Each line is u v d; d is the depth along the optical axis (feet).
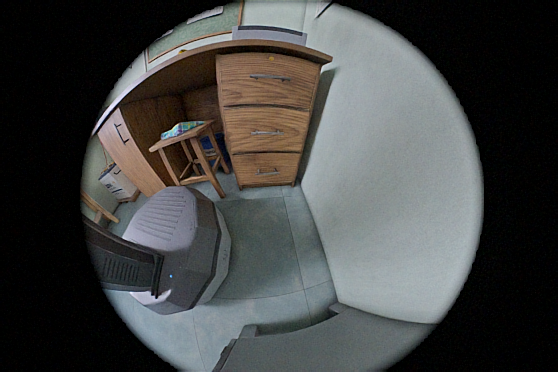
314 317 0.817
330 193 1.350
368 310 0.461
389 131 0.422
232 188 2.211
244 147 1.367
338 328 0.421
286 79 0.641
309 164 1.909
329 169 1.312
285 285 1.145
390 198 0.523
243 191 2.188
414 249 0.292
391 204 0.515
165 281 0.358
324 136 1.280
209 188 2.135
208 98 1.566
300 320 0.793
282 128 1.240
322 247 1.568
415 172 0.311
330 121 1.067
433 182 0.199
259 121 1.102
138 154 0.661
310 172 1.909
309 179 1.986
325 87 0.903
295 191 2.351
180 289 0.401
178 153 1.731
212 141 1.644
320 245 1.590
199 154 1.174
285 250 1.500
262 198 2.121
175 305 0.302
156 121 0.805
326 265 1.363
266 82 0.710
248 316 0.779
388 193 0.539
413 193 0.340
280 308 0.912
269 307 0.909
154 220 0.653
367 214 0.756
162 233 0.607
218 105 1.825
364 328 0.278
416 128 0.222
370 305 0.471
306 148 1.938
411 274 0.252
